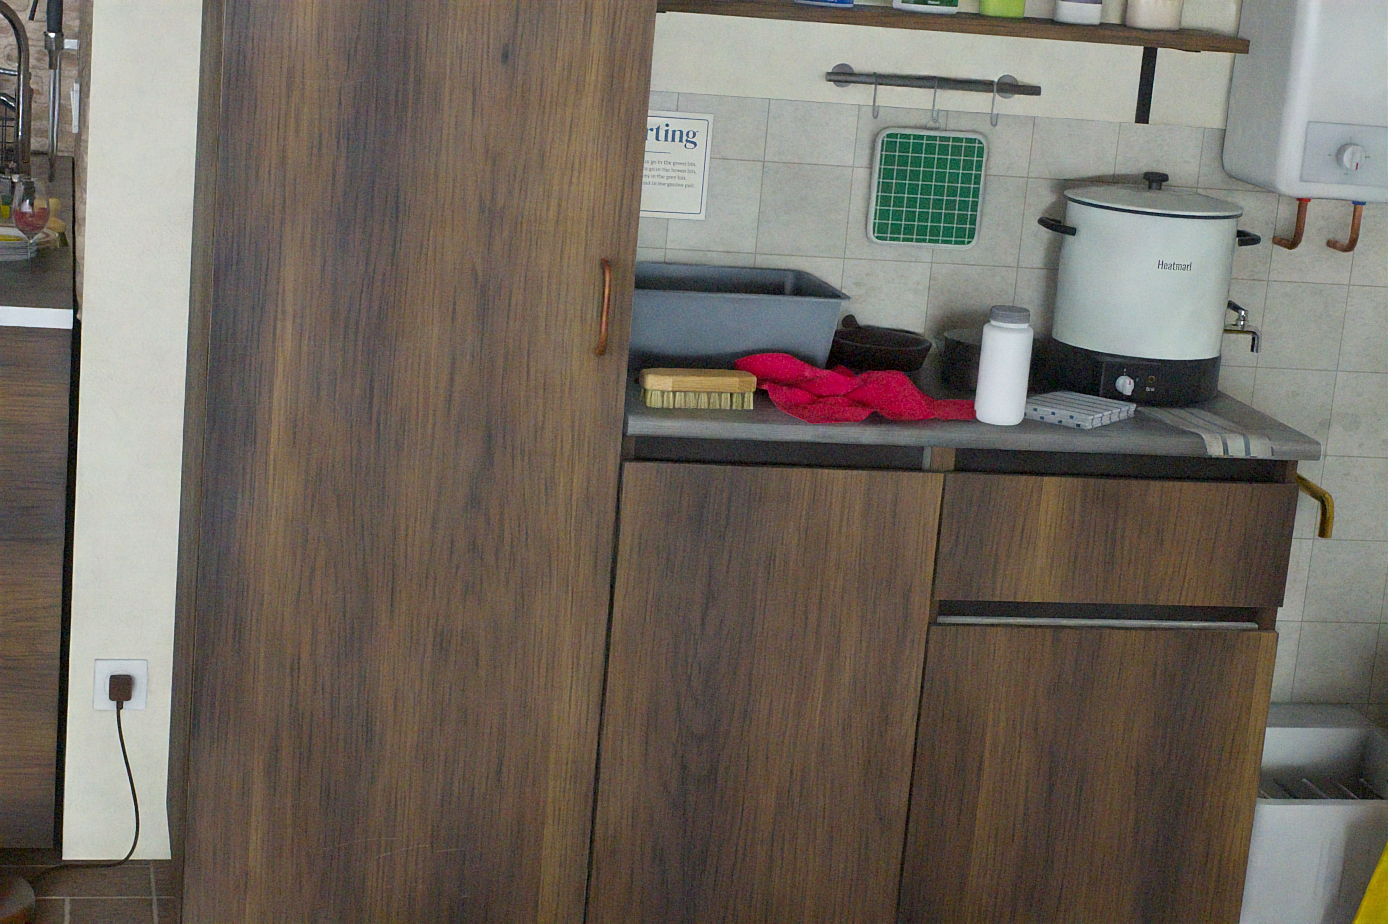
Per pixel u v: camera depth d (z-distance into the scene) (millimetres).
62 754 4895
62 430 4289
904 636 3990
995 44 4434
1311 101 4275
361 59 3622
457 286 3722
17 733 4387
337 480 3749
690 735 3952
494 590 3835
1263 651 4125
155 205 4200
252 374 3688
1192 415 4157
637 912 3999
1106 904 4167
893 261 4470
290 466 3730
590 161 3722
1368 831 4317
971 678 4029
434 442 3766
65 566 5904
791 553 3920
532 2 3654
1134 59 4492
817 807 4023
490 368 3759
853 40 4380
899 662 3998
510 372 3766
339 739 3837
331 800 3855
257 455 3716
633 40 3696
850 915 4077
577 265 3752
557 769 3919
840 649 3972
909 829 4064
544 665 3878
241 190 3627
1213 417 4160
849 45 4381
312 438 3727
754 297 4117
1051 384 4328
